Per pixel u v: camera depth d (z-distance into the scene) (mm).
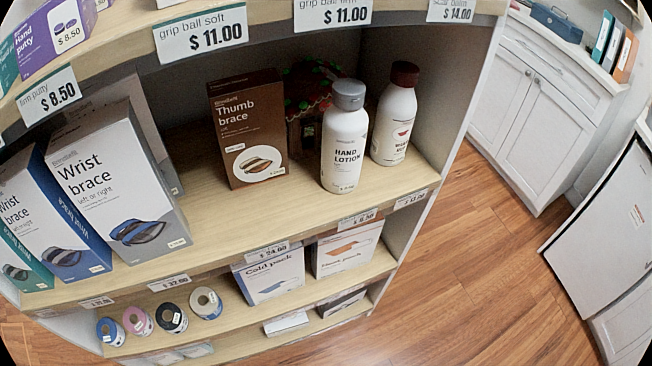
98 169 235
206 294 602
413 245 1320
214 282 671
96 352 474
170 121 528
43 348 756
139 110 306
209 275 676
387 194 454
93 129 213
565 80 969
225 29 178
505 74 1295
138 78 279
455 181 1572
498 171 1629
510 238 1343
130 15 171
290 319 883
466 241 1334
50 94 137
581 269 995
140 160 257
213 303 590
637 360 446
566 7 1066
